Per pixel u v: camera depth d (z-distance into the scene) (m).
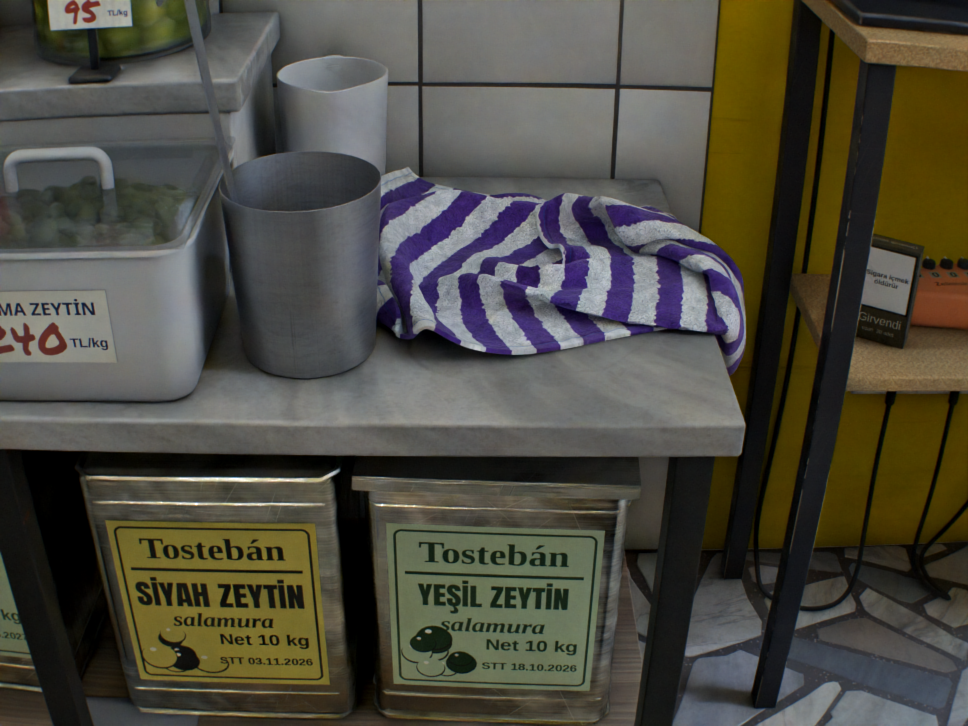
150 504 1.041
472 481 1.025
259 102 1.135
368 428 0.866
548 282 1.026
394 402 0.888
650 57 1.202
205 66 0.837
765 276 1.280
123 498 1.039
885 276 1.109
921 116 1.233
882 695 1.294
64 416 0.865
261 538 1.063
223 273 0.990
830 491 1.483
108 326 0.842
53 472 1.144
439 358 0.943
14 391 0.873
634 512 1.492
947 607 1.418
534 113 1.233
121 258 0.813
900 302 1.113
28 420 0.863
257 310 0.891
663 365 0.937
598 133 1.244
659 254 1.060
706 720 1.271
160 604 1.101
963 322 1.161
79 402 0.882
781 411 1.406
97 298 0.829
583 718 1.175
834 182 1.273
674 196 1.280
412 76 1.212
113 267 0.817
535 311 1.002
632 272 1.037
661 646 1.005
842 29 0.963
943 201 1.283
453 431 0.868
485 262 1.060
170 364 0.863
